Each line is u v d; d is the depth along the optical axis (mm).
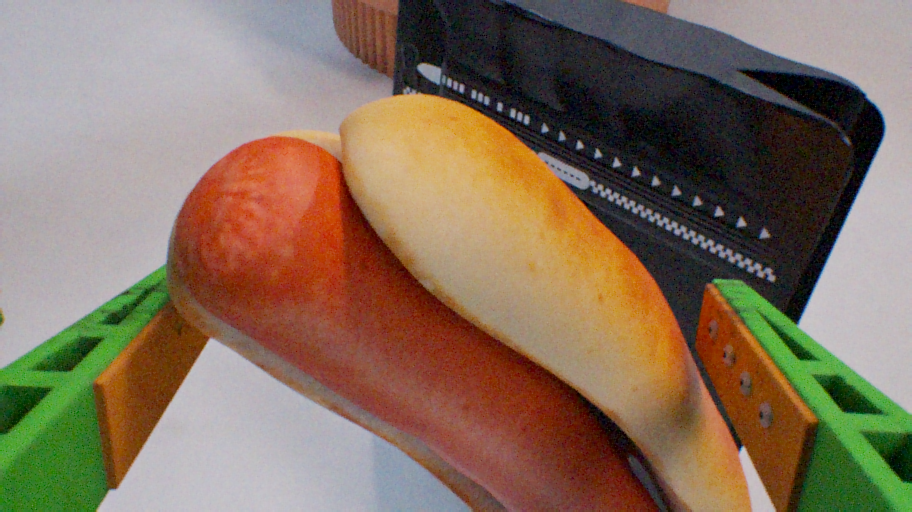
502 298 76
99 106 525
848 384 81
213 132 506
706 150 180
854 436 71
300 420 342
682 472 113
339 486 319
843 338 388
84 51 580
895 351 382
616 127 194
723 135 176
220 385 355
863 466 67
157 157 484
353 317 77
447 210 71
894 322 397
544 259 78
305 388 102
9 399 74
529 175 82
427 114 78
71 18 618
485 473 106
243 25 619
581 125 200
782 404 80
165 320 90
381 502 314
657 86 182
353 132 77
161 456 327
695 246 192
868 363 376
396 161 72
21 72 555
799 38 628
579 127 201
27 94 534
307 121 519
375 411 90
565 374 89
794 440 77
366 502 314
